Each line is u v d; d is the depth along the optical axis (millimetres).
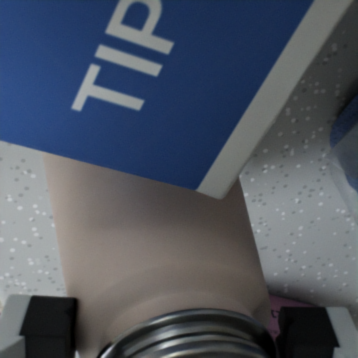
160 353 130
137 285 142
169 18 107
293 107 226
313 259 278
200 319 136
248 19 110
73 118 116
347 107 221
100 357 139
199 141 125
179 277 142
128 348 136
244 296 149
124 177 160
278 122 229
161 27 108
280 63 117
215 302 142
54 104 114
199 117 121
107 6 104
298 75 119
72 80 112
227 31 111
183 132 123
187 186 131
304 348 139
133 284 142
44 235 243
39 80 110
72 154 121
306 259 278
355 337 142
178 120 121
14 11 102
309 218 262
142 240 146
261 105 122
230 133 125
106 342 144
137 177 159
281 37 113
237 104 121
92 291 146
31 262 251
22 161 220
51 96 113
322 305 300
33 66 109
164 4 106
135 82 114
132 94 115
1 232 238
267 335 144
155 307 140
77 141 120
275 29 112
